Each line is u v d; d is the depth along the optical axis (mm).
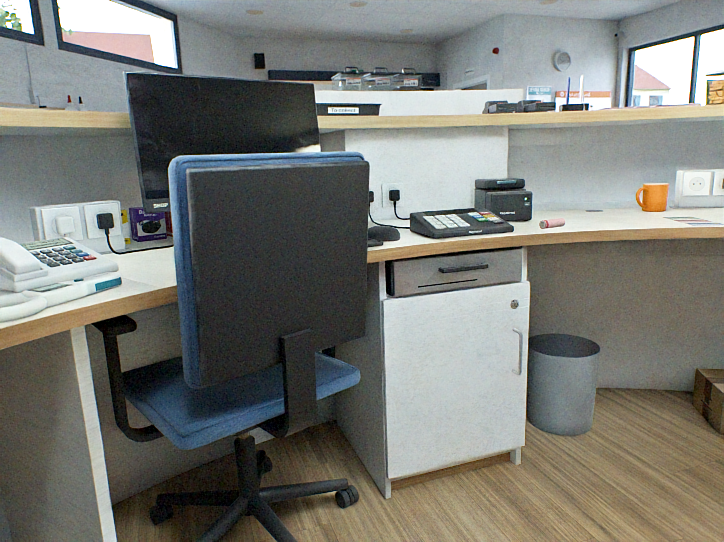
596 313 2095
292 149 1541
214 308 933
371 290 1437
